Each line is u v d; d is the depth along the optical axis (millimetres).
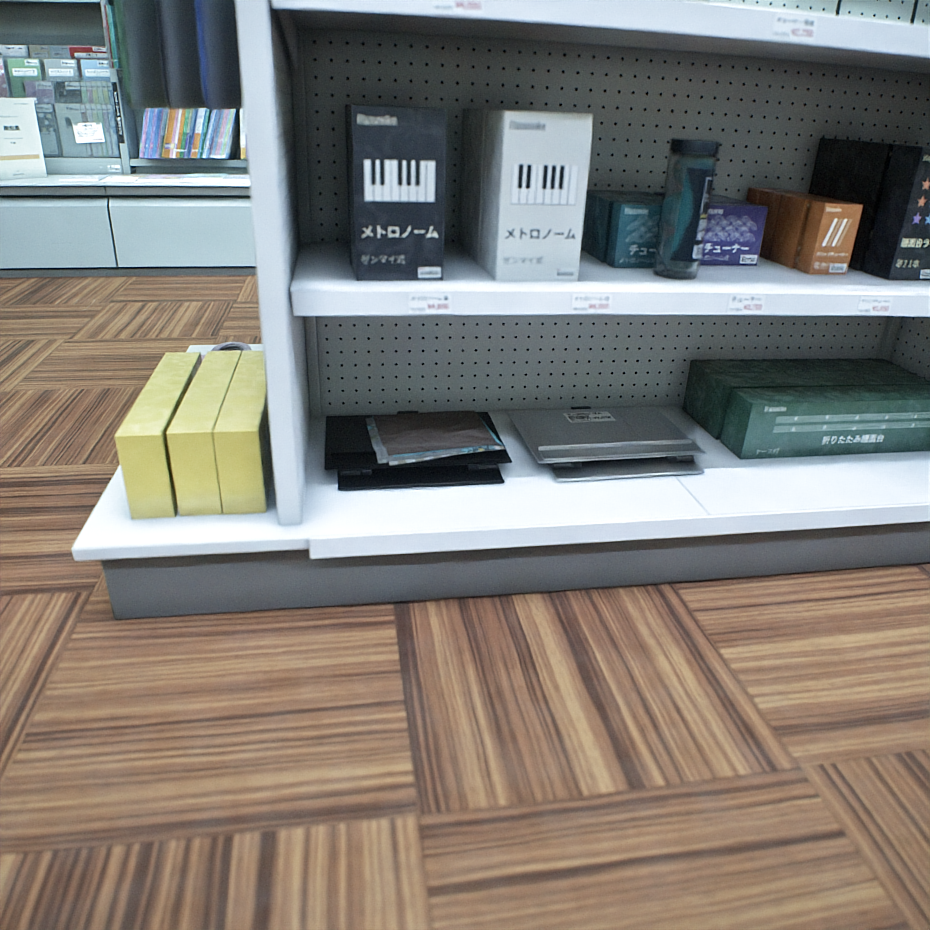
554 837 750
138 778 792
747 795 804
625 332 1404
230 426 994
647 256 1120
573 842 745
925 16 1226
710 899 692
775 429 1255
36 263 2905
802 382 1337
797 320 1452
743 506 1118
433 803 782
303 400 1170
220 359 1246
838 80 1253
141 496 999
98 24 3037
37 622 1019
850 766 844
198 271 3043
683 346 1437
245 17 739
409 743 856
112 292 2743
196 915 658
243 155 3068
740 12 813
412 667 973
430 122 897
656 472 1197
